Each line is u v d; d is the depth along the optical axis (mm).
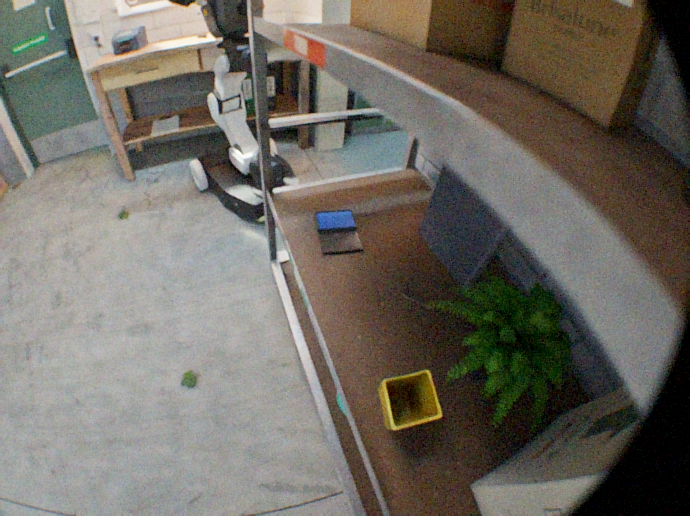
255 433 820
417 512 269
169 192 1865
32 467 575
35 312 1142
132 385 933
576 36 179
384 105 189
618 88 151
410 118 164
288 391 939
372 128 2355
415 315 567
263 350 1070
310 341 886
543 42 226
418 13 331
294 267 667
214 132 2502
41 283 1285
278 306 1223
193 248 1489
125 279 1334
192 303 1238
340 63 237
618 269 53
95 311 1183
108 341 1072
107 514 521
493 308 390
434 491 292
